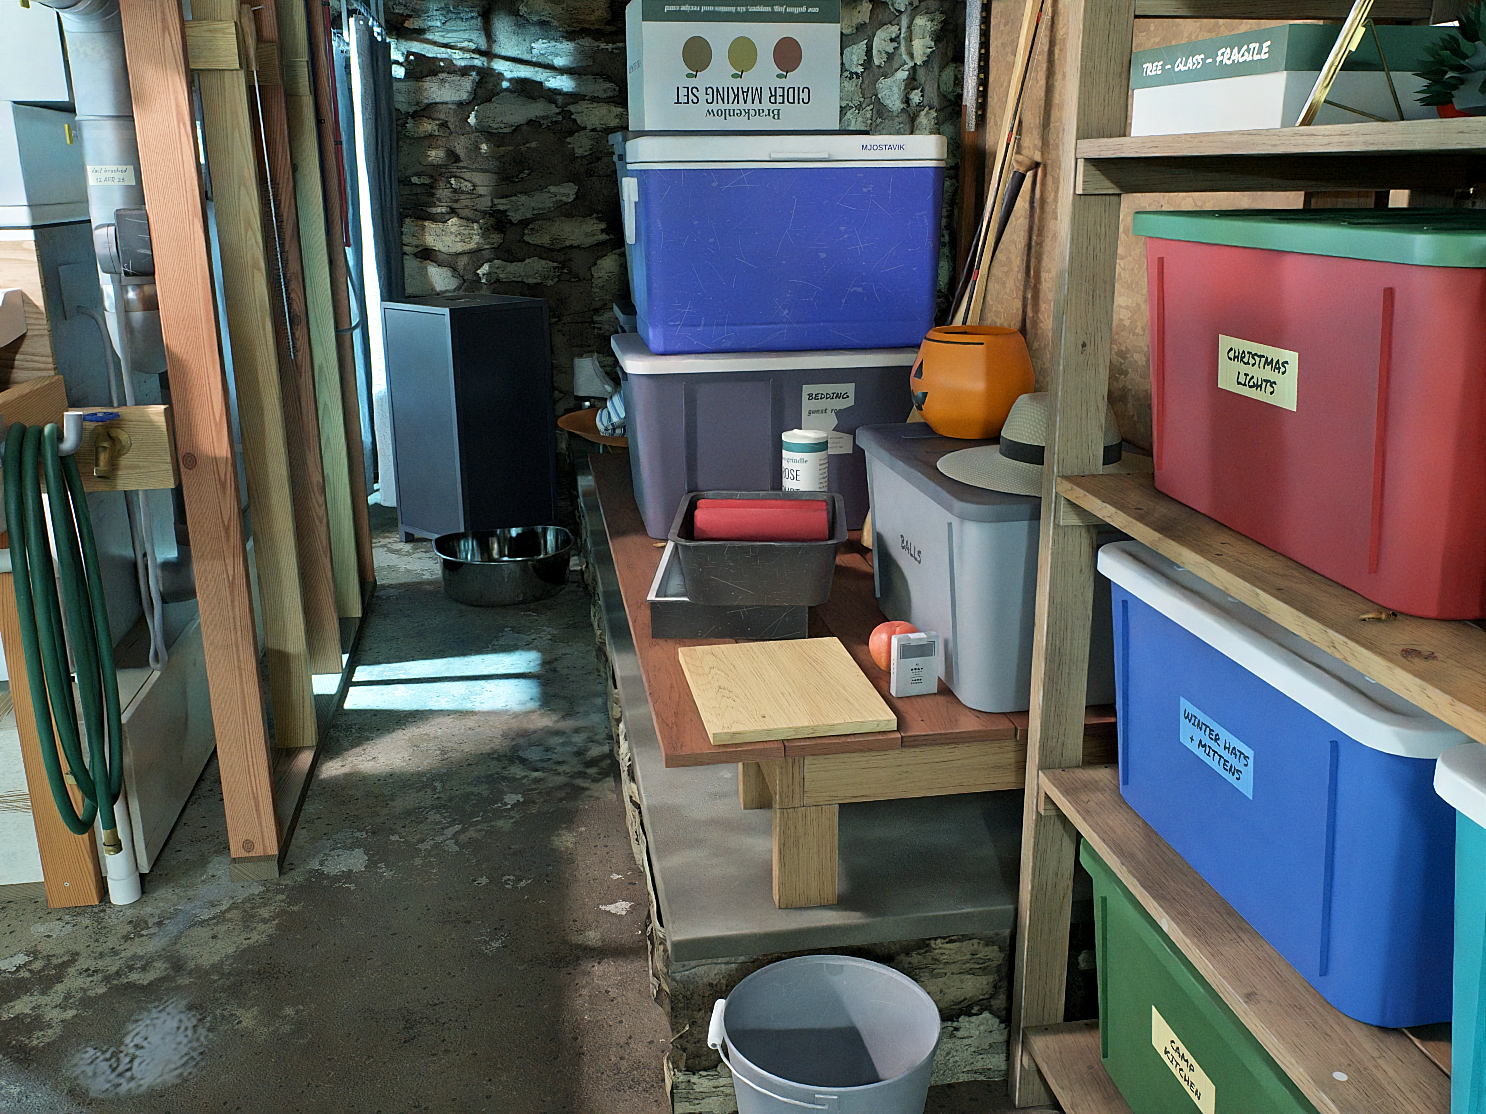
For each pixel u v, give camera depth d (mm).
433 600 4225
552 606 4157
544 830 2743
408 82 5471
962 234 3009
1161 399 1515
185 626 2947
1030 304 2597
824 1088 1575
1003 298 2741
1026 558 1809
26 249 2129
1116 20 1510
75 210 2593
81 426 1923
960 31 3550
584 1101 1943
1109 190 1544
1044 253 2514
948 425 2167
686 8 2977
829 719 1831
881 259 2736
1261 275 1269
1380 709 1138
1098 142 1481
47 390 2111
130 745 2451
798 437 2595
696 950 1839
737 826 2143
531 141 5634
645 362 2645
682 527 2211
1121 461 1906
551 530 4481
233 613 2434
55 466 1905
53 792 1991
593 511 4137
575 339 5877
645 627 2265
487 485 4639
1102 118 1538
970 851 2058
